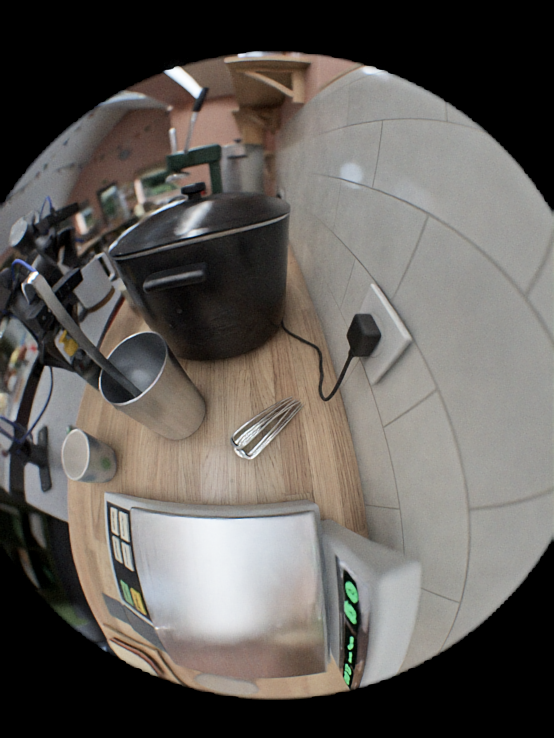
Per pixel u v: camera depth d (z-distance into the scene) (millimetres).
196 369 366
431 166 54
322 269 361
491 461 63
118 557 134
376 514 203
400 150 68
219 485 261
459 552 59
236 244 192
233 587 116
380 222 150
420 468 136
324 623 86
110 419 304
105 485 236
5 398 462
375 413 225
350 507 242
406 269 137
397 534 149
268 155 665
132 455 273
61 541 515
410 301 142
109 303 568
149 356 257
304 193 366
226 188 600
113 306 553
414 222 105
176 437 281
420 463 137
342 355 321
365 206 164
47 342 160
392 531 160
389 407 194
